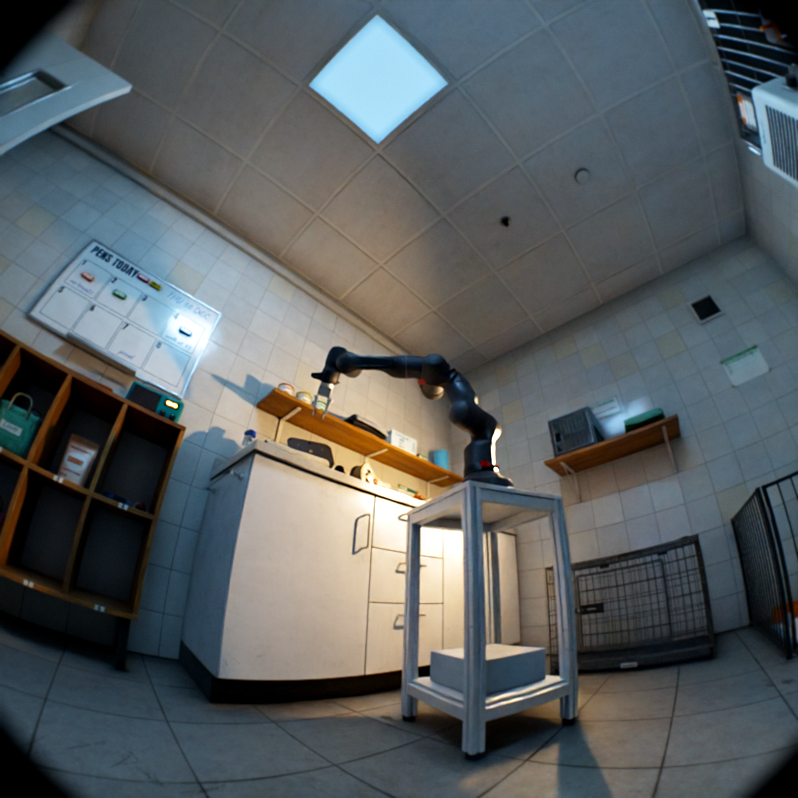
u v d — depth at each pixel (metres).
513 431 2.689
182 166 1.578
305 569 1.050
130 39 0.782
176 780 0.254
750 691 0.392
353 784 0.385
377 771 0.446
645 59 0.952
